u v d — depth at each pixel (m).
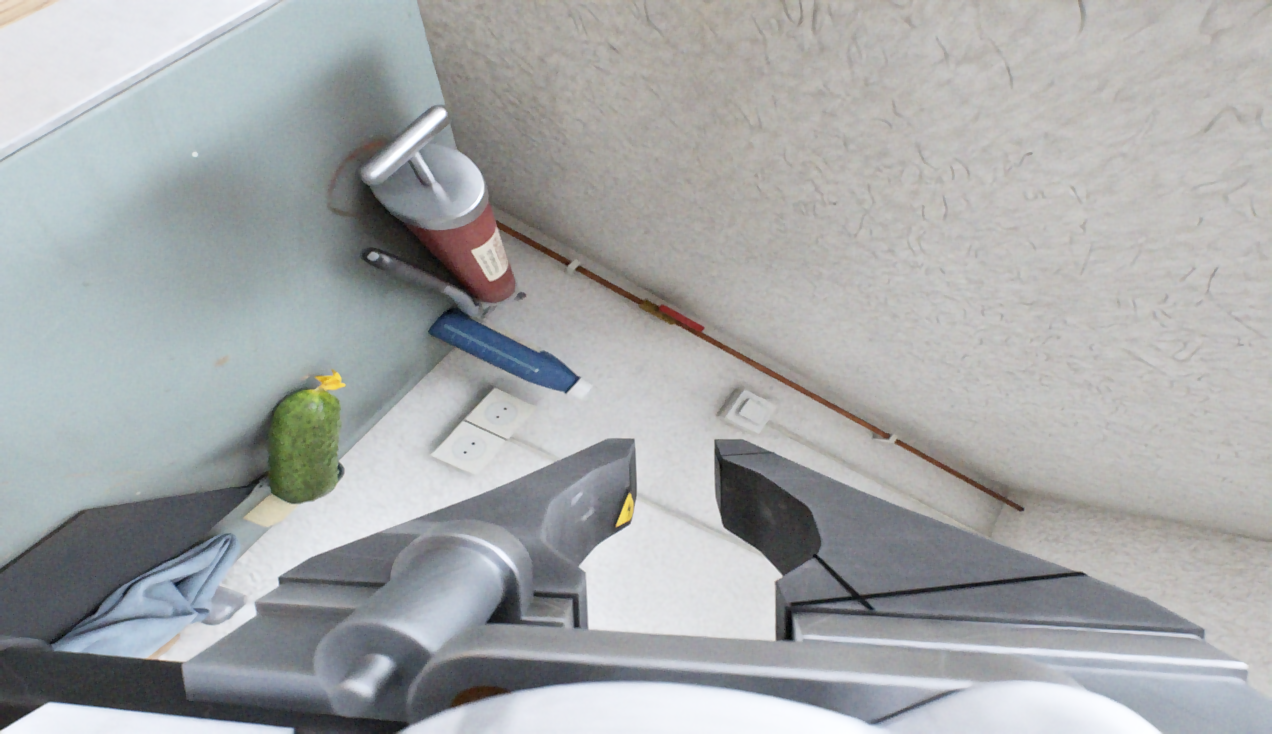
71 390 0.167
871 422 0.877
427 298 0.415
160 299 0.169
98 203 0.127
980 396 0.595
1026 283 0.367
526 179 0.596
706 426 0.780
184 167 0.139
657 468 0.743
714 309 0.732
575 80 0.381
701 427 0.777
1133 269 0.309
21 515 0.194
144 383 0.195
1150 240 0.284
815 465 0.826
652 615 0.701
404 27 0.167
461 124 0.537
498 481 0.673
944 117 0.270
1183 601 0.638
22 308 0.131
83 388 0.170
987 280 0.384
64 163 0.113
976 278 0.388
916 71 0.252
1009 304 0.400
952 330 0.479
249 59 0.131
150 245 0.149
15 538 0.202
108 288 0.148
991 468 0.861
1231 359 0.345
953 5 0.217
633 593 0.699
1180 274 0.297
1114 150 0.245
